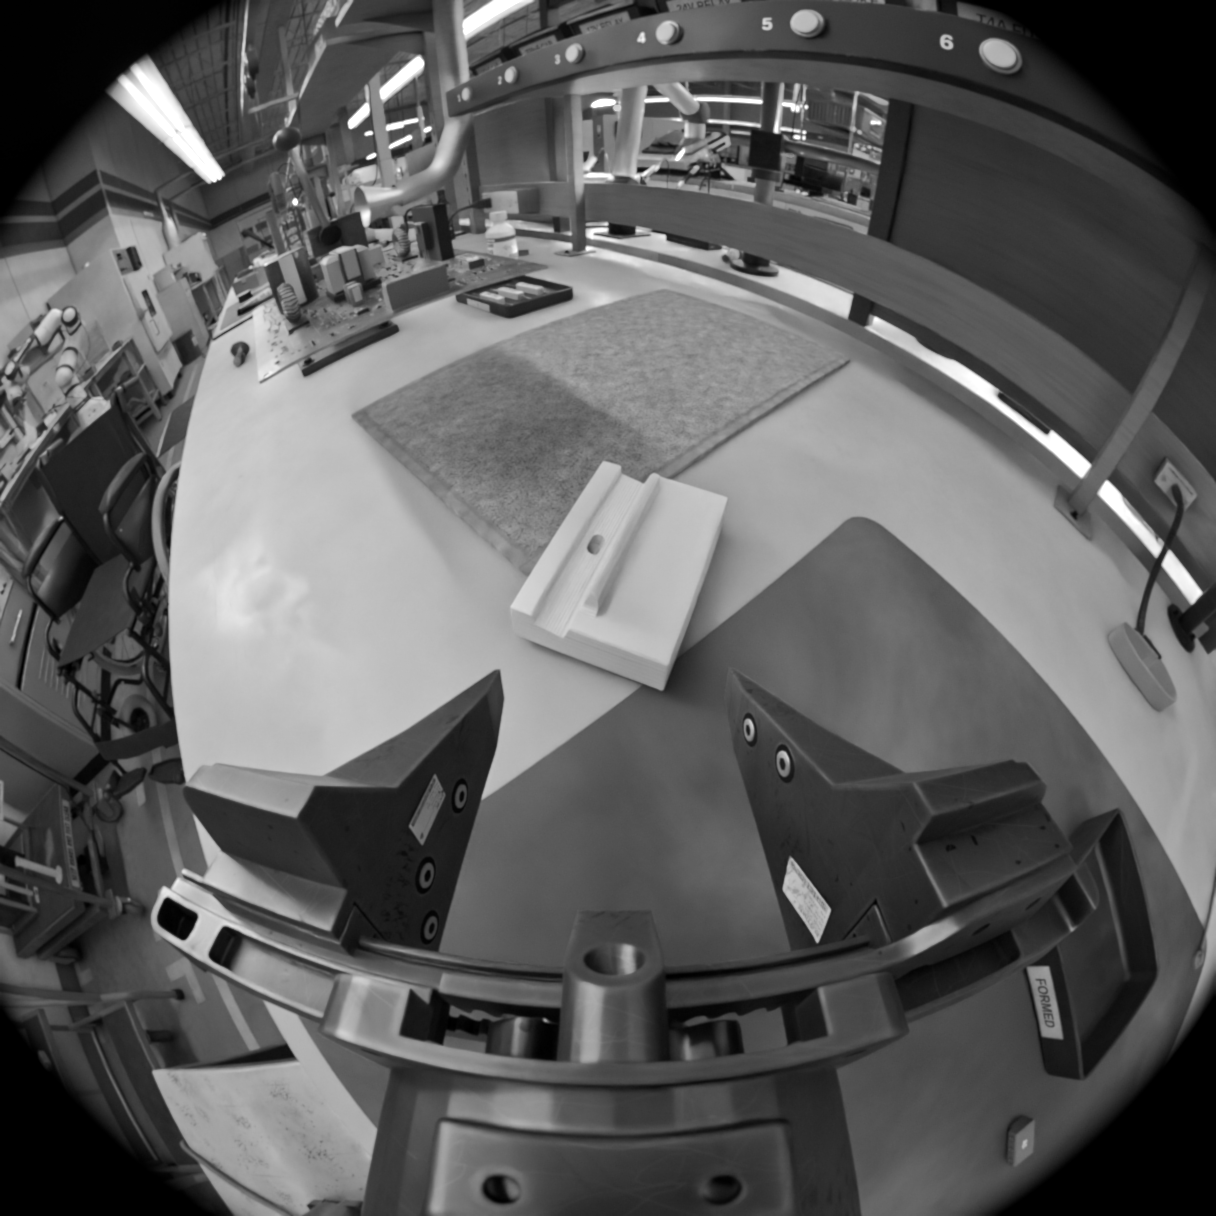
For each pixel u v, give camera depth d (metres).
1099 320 0.205
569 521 0.224
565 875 0.160
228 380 0.484
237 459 0.340
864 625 0.219
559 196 0.643
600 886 0.157
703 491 0.236
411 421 0.331
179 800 0.944
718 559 0.247
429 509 0.276
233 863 0.051
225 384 0.476
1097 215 0.126
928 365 0.435
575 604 0.209
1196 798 0.114
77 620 0.747
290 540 0.269
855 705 0.195
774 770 0.091
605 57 0.189
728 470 0.290
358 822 0.059
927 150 0.234
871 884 0.054
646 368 0.364
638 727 0.194
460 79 0.457
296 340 0.163
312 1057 0.103
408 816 0.073
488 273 0.187
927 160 0.245
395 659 0.217
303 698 0.204
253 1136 0.094
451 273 0.196
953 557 0.248
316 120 0.880
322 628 0.228
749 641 0.216
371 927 0.056
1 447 0.818
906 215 0.323
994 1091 0.068
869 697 0.197
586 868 0.162
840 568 0.240
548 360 0.377
